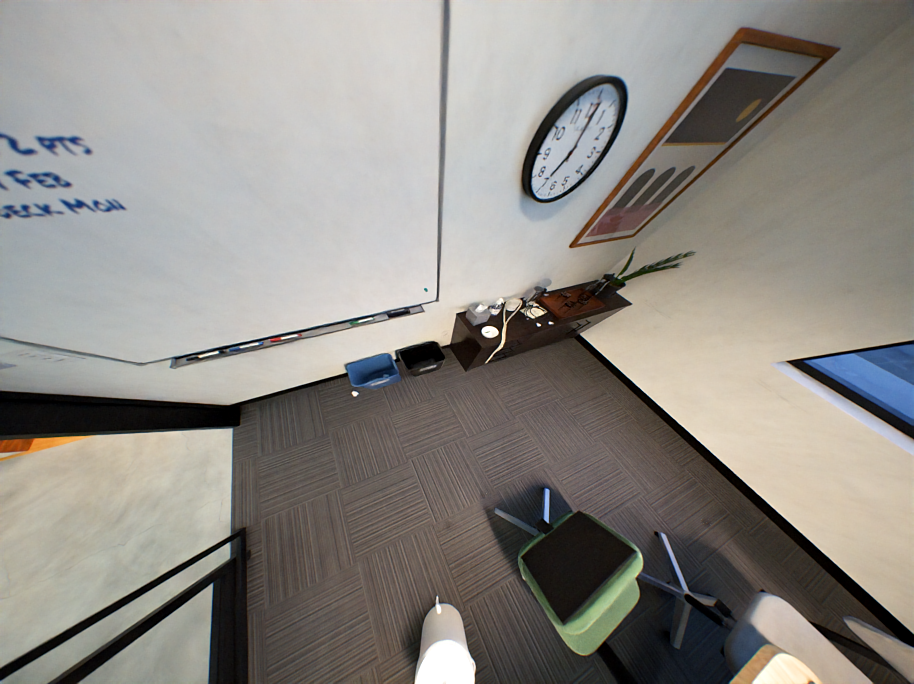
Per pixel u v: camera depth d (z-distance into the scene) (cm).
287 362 122.1
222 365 102.6
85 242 43.3
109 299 55.3
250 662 95.4
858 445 96.9
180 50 28.5
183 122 33.9
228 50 29.7
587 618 58.1
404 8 31.2
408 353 165.8
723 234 104.4
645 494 143.1
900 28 60.2
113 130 32.4
